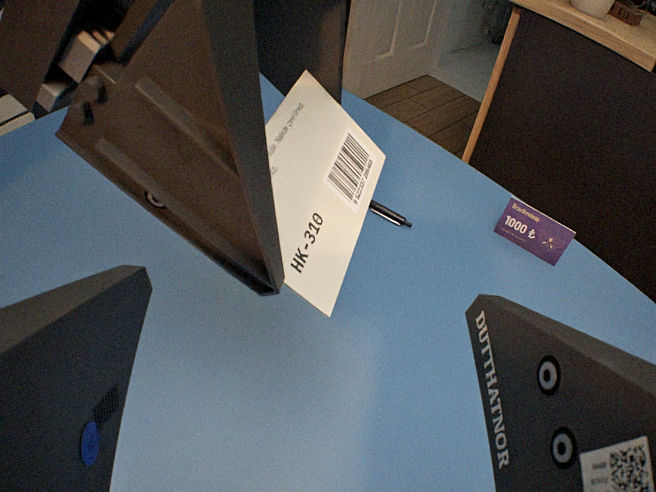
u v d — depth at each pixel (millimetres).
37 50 71
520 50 586
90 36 72
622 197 576
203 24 53
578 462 61
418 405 330
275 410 314
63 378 56
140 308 96
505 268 448
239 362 337
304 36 154
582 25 490
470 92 2542
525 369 84
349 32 1848
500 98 657
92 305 68
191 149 92
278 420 308
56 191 443
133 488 253
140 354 327
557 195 666
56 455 52
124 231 416
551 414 72
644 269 596
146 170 101
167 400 305
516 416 84
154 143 93
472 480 289
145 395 304
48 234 398
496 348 97
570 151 610
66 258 381
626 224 590
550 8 510
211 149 87
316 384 333
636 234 583
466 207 510
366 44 1981
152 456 272
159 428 288
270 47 160
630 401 52
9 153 484
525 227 457
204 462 277
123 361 85
